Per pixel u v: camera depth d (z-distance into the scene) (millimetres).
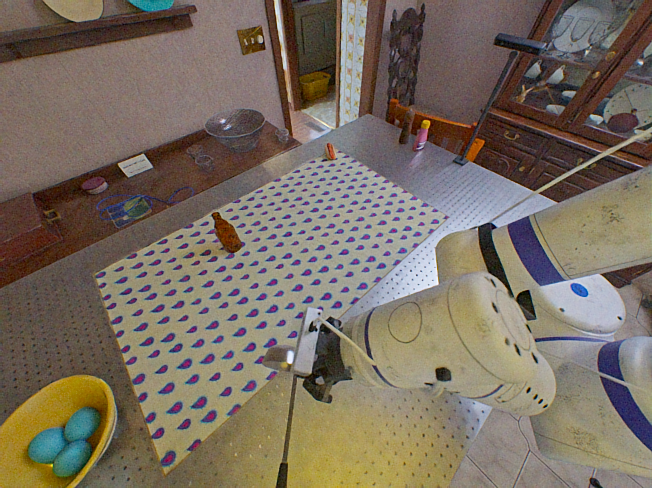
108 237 938
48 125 1035
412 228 960
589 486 1129
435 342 213
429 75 2289
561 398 370
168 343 697
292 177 1156
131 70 1112
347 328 320
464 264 357
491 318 187
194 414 595
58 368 658
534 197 1073
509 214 1006
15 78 907
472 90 2101
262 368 657
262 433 573
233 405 606
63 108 1036
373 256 879
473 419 588
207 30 1214
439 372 211
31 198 1010
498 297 212
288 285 809
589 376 344
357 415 594
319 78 3773
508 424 1275
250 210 1023
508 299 228
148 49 1109
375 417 591
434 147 1312
